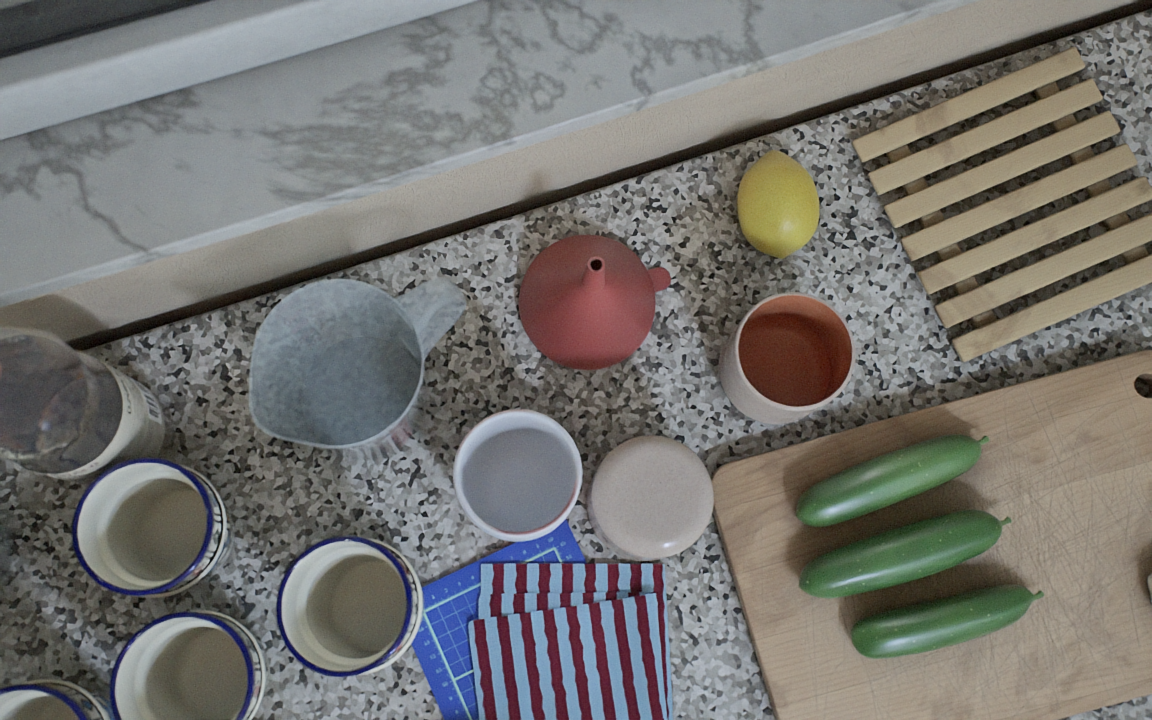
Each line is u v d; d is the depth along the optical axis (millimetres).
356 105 758
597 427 938
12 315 859
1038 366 954
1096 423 931
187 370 939
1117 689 897
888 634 873
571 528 924
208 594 910
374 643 897
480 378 943
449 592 911
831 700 891
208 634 896
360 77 761
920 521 894
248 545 917
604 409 941
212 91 758
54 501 920
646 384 945
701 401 943
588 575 913
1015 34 994
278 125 755
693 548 924
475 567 914
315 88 760
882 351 953
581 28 770
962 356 942
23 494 920
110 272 751
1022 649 901
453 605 909
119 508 855
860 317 958
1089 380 936
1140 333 960
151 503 902
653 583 912
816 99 982
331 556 836
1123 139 987
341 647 866
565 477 910
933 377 950
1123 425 931
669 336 952
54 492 921
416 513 924
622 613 905
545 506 918
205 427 932
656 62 767
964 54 999
